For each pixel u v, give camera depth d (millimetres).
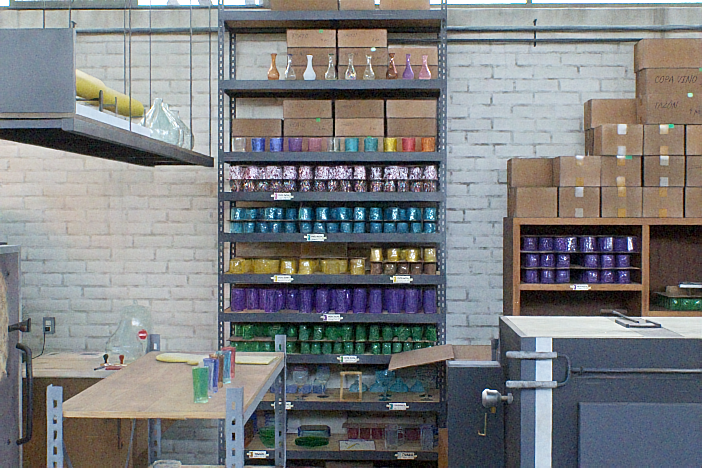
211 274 7439
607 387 3866
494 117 7354
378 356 6819
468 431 4451
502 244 7365
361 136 6982
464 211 7375
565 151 7338
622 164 6746
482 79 7351
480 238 7369
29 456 6677
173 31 7319
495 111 7349
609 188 6751
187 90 7413
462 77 7353
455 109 7356
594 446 3822
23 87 3759
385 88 6782
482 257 7372
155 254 7448
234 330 7379
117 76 7425
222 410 2778
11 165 7463
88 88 4733
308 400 6890
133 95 7425
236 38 7389
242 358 3691
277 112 7396
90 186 7447
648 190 6746
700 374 3845
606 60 7315
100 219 7451
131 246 7453
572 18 7313
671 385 3858
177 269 7441
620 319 4533
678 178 6722
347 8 6819
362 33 6959
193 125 7415
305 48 6978
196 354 3873
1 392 5526
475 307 7380
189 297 7446
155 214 7438
